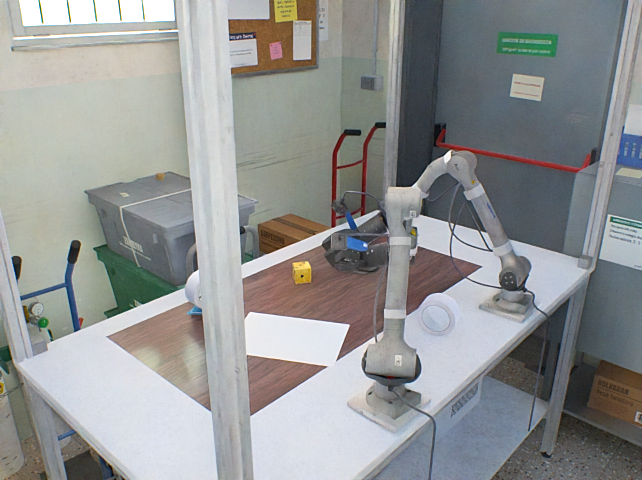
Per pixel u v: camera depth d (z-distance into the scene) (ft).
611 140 6.053
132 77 7.732
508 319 5.461
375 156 10.712
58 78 7.028
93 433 4.008
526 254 6.863
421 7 9.471
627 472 7.404
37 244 7.384
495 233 5.429
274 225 9.918
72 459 7.472
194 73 2.105
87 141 7.511
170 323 5.384
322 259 6.720
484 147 10.068
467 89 9.978
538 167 9.500
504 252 5.436
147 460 3.774
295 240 9.387
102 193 7.483
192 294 5.363
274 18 9.167
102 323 5.385
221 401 2.610
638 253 6.507
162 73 8.042
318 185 11.071
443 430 6.918
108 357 4.870
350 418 4.165
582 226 6.866
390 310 4.114
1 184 6.868
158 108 8.142
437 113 10.519
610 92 7.622
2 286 4.517
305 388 4.489
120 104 7.710
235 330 2.512
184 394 4.416
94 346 5.025
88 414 4.193
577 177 6.745
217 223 2.267
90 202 7.510
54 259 7.605
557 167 8.927
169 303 5.746
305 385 4.524
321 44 10.139
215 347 2.551
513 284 5.350
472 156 5.434
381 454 3.846
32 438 7.984
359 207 11.345
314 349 4.982
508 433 7.001
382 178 10.745
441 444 6.832
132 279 7.425
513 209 10.021
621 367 7.646
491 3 9.260
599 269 6.869
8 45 6.520
